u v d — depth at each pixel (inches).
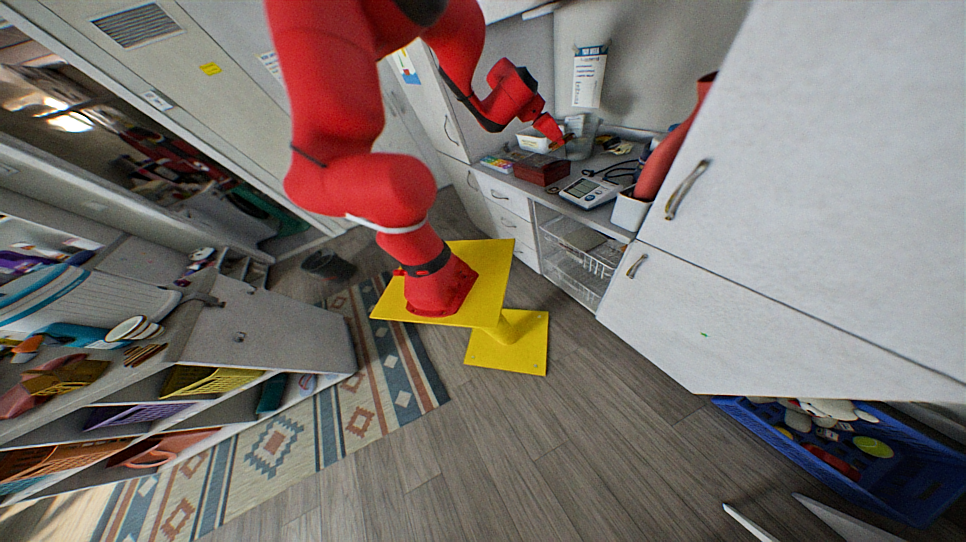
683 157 14.23
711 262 17.66
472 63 17.73
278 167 78.81
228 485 45.95
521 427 40.70
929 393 12.62
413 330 60.26
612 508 31.96
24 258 63.32
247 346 36.60
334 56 9.84
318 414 51.24
